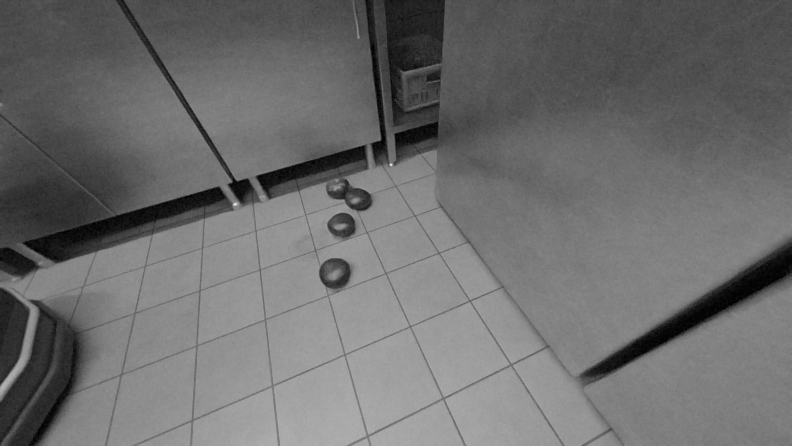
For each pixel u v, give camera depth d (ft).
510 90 1.838
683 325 2.565
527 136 1.832
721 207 1.052
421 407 2.295
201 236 3.705
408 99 3.943
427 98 4.175
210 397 2.451
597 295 1.729
